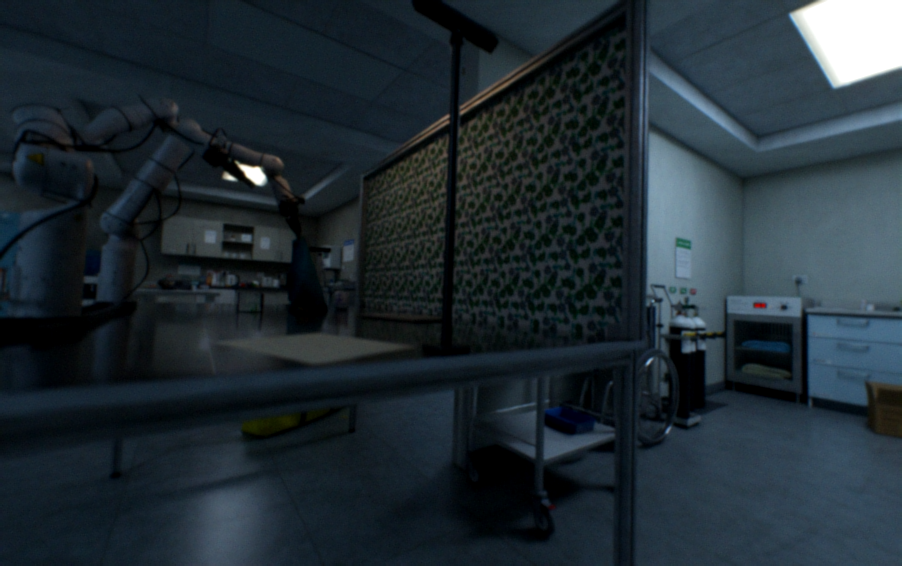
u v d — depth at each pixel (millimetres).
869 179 3507
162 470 1811
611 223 999
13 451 322
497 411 1912
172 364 448
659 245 3135
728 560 1319
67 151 764
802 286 3848
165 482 1703
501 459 2042
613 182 1000
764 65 2502
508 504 1623
